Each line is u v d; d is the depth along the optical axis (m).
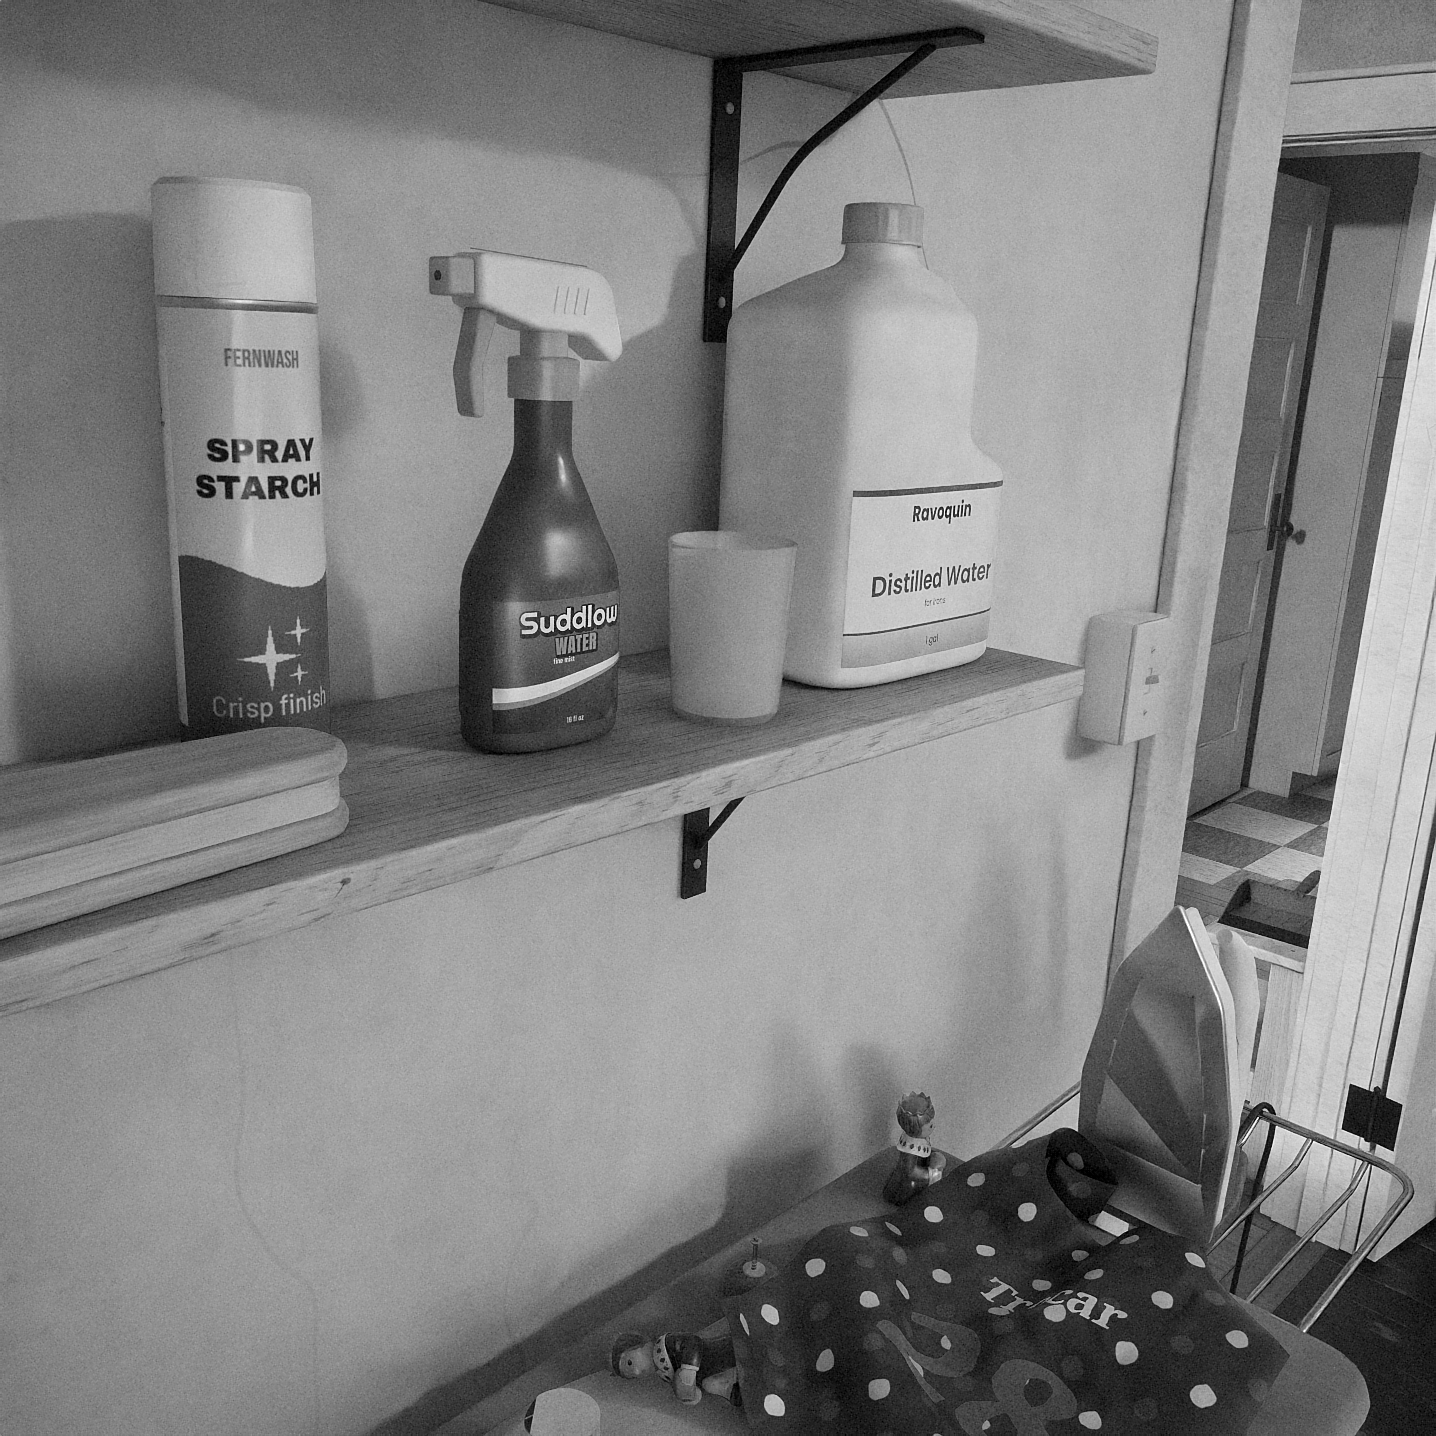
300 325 0.575
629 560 0.862
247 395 0.566
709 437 0.889
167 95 0.605
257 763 0.515
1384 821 2.264
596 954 0.917
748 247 0.878
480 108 0.718
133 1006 0.686
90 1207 0.692
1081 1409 0.842
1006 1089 1.389
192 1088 0.720
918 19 0.696
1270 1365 0.844
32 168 0.572
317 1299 0.810
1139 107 1.174
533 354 0.634
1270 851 4.419
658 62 0.795
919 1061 1.252
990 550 0.874
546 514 0.643
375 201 0.686
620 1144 0.977
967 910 1.256
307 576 0.602
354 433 0.706
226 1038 0.728
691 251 0.844
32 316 0.585
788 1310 0.894
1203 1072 0.975
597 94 0.769
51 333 0.591
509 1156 0.899
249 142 0.635
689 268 0.846
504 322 0.626
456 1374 0.907
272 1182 0.769
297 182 0.655
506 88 0.726
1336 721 4.931
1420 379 2.130
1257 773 5.027
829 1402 0.832
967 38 0.715
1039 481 1.187
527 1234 0.927
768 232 0.888
